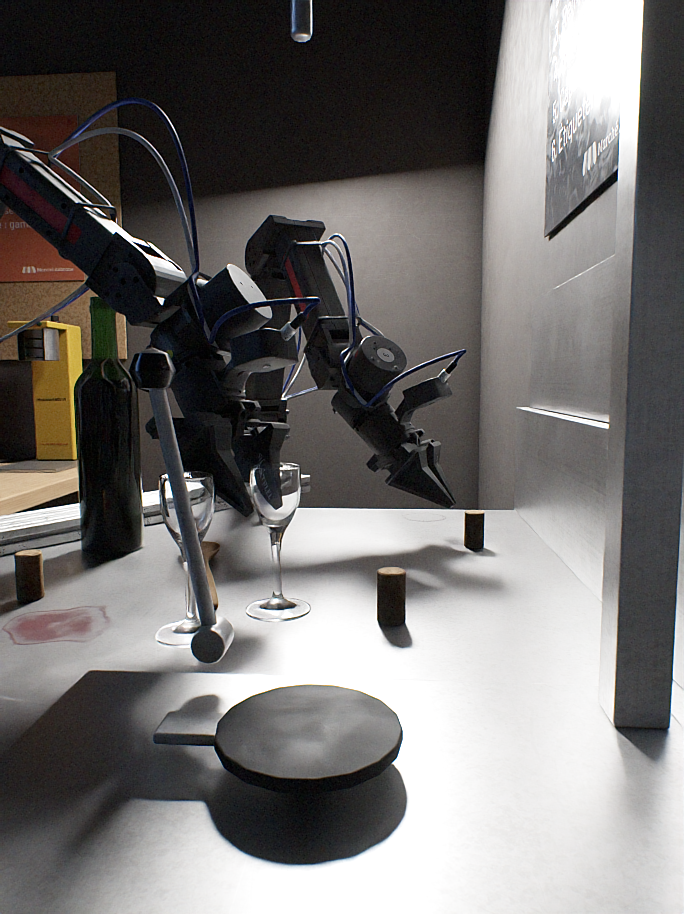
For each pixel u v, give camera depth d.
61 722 0.372
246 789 0.310
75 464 1.598
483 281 1.609
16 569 0.623
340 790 0.309
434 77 1.596
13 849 0.272
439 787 0.311
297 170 1.646
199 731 0.325
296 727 0.327
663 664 0.357
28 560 0.620
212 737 0.322
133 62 1.650
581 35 0.757
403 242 1.644
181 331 0.614
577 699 0.395
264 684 0.417
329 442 1.713
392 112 1.613
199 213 1.677
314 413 1.708
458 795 0.305
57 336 1.581
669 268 0.335
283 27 1.612
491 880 0.253
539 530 0.865
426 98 1.603
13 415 1.775
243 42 1.623
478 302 1.644
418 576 0.696
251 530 0.915
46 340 1.549
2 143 0.658
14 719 0.407
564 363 0.820
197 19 1.626
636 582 0.353
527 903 0.242
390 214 1.639
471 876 0.255
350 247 1.655
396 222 1.640
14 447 1.784
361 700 0.354
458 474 1.694
